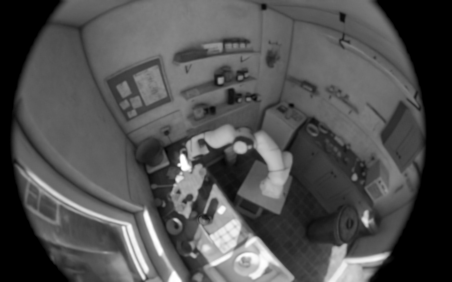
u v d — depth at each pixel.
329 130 1.347
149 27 0.512
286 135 1.559
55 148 0.129
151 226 0.550
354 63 0.590
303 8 0.456
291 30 1.087
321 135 1.291
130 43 0.515
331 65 0.918
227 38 0.875
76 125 0.279
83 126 0.335
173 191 0.947
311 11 0.441
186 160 0.978
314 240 0.879
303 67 1.330
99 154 0.425
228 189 1.801
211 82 1.127
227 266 0.631
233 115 1.624
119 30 0.395
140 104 0.857
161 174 1.062
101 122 0.536
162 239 0.557
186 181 1.015
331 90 1.034
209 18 0.668
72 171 0.203
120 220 0.402
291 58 1.421
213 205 0.863
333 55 0.810
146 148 1.106
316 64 1.116
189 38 0.730
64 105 0.195
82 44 0.253
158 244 0.471
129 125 0.907
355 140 0.950
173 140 1.319
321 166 1.221
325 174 1.178
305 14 0.581
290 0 0.401
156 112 1.004
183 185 0.988
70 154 0.207
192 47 0.797
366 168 0.726
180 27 0.629
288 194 1.626
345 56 0.659
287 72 1.632
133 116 0.879
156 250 0.439
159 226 0.653
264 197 0.868
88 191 0.289
